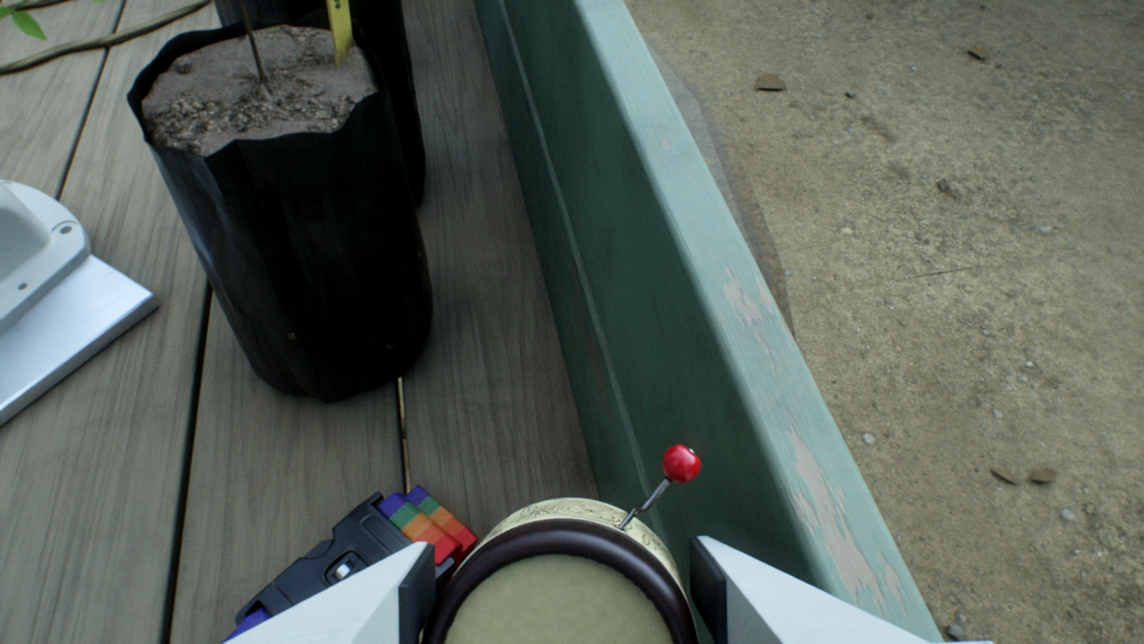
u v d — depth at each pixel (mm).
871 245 1418
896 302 1330
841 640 111
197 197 352
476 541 424
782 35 1899
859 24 1941
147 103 357
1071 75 1807
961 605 992
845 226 1451
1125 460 1132
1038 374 1235
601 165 295
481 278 553
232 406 479
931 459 1130
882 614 147
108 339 505
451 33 769
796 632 114
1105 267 1393
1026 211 1492
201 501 437
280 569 413
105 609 397
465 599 153
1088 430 1166
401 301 444
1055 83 1786
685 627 148
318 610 129
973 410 1188
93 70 718
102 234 576
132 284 525
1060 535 1054
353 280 407
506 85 603
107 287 523
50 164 629
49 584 404
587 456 460
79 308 510
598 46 277
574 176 359
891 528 1060
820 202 1495
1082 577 1018
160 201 601
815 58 1835
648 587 149
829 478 165
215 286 419
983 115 1698
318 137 342
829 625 117
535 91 446
